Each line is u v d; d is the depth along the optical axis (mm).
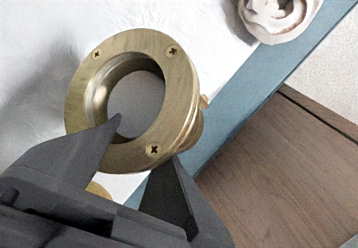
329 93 1352
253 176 345
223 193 374
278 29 234
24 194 55
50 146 70
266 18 222
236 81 286
